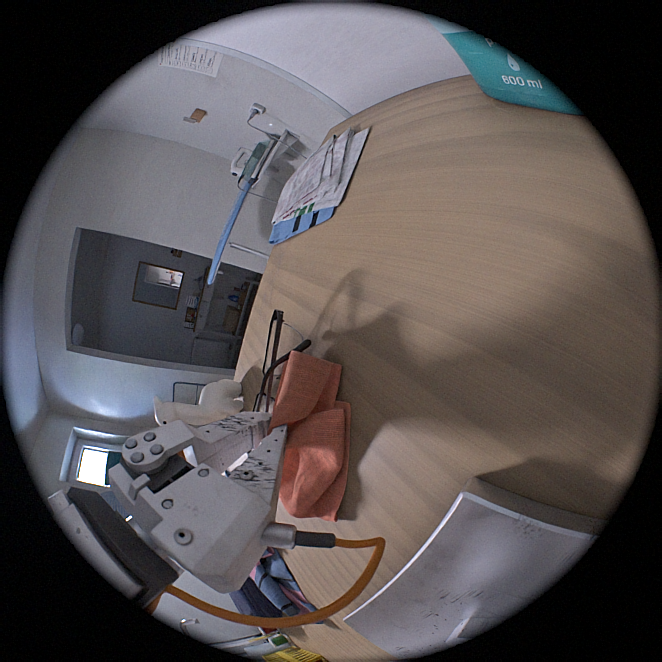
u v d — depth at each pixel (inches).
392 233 4.86
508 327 2.69
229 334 118.40
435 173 3.96
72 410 32.10
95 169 18.60
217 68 9.71
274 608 5.32
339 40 2.53
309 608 3.80
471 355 3.13
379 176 5.49
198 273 104.86
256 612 4.57
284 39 2.45
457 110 3.21
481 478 2.46
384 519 3.56
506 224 2.72
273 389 8.25
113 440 41.27
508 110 1.99
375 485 4.00
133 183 29.18
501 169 2.64
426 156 4.16
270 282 10.34
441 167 3.82
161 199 36.55
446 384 3.39
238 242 54.81
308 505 4.52
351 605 3.00
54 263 20.03
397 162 4.96
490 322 2.94
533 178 2.11
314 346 6.56
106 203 26.31
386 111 5.65
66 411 30.06
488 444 2.56
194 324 102.08
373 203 5.53
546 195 1.98
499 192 2.76
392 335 4.48
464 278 3.38
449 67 2.52
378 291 4.96
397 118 5.12
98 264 60.00
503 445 2.37
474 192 3.20
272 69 4.54
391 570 2.87
